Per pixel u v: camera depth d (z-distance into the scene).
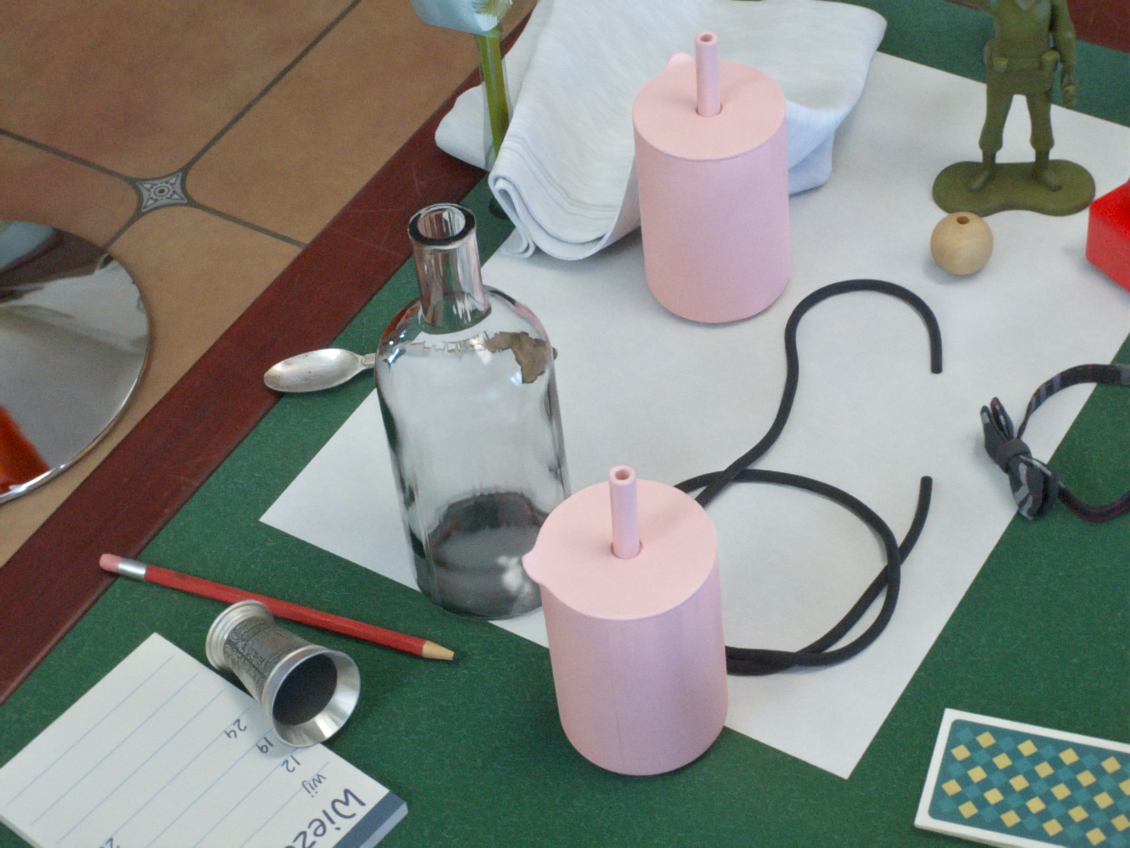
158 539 1.126
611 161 1.247
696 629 0.955
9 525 2.138
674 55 1.158
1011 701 1.022
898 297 1.191
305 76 2.531
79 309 2.282
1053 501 1.076
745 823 0.993
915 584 1.069
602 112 1.261
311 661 1.046
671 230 1.150
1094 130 1.262
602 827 0.997
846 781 1.002
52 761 1.036
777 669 1.040
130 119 2.509
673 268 1.167
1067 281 1.188
